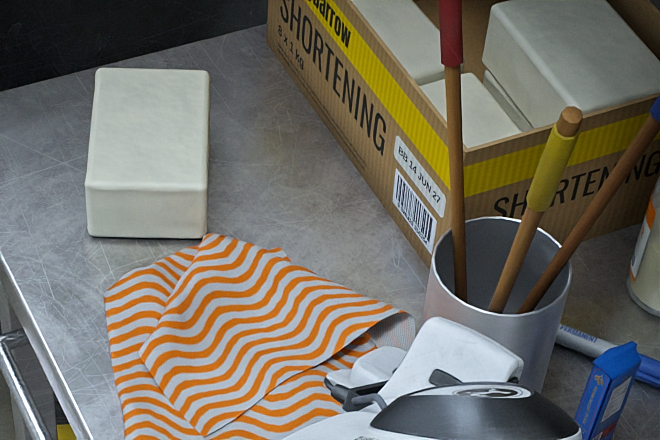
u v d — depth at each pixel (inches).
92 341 52.37
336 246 55.53
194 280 52.81
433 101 56.25
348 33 55.02
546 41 54.46
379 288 54.33
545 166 38.63
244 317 52.73
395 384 38.01
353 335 51.65
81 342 52.33
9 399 96.13
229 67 61.45
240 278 53.25
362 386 38.32
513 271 43.51
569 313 53.89
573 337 52.34
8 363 56.40
